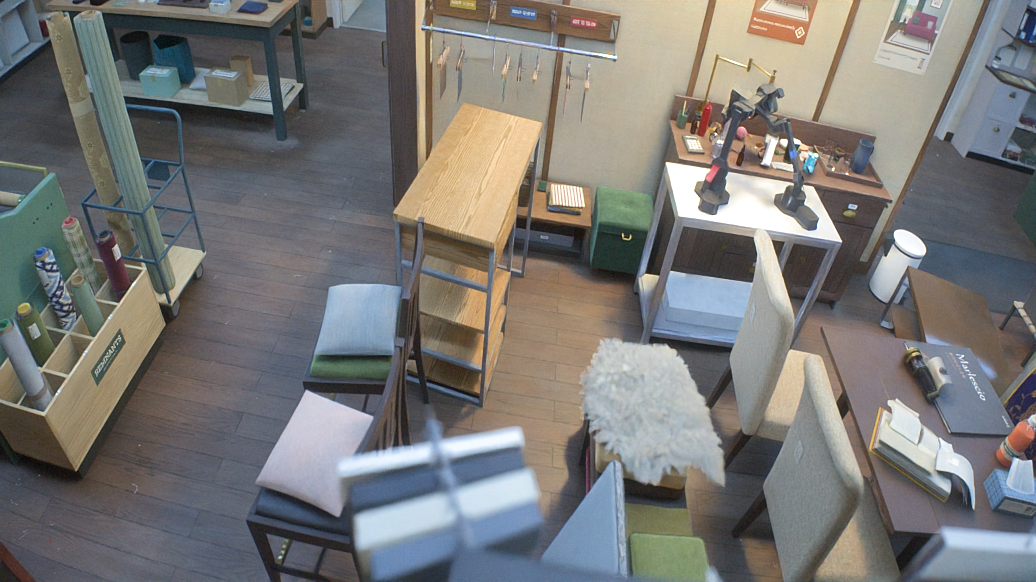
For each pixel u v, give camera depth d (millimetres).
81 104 2538
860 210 3509
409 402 3065
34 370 2205
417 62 3513
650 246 3635
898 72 3453
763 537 2738
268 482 1885
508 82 3771
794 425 2247
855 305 4059
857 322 3930
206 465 2664
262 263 3669
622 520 1942
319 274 3660
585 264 4030
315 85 5428
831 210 3532
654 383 2408
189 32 4228
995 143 6006
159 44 4714
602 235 3737
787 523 2242
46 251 2445
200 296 3408
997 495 2026
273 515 1891
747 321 2804
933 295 3497
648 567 1921
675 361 2521
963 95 6111
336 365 2332
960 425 2315
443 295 2953
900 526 1973
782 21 3378
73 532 2326
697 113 3604
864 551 2182
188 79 4757
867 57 3429
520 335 3491
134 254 3080
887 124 3652
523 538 736
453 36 3635
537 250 4048
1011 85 5596
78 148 4339
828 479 1917
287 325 3336
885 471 2139
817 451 2013
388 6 3290
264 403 2950
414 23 3333
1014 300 4350
